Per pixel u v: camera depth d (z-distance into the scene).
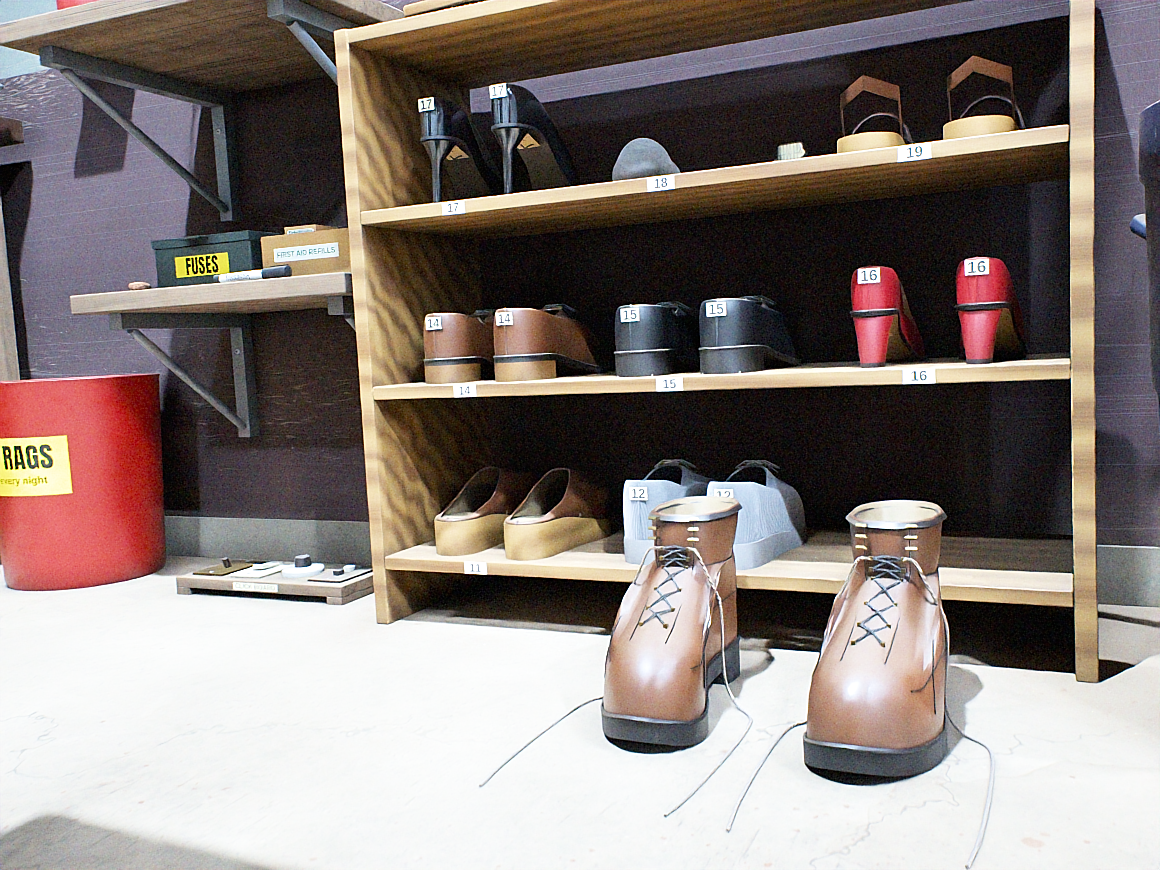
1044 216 1.412
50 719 1.185
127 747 1.085
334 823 0.882
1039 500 1.449
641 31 1.448
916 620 0.990
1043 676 1.153
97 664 1.391
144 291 1.649
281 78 1.869
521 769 0.972
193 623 1.579
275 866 0.815
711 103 1.585
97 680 1.321
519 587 1.696
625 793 0.909
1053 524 1.445
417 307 1.580
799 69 1.526
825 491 1.570
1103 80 1.369
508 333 1.396
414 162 1.577
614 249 1.673
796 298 1.560
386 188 1.513
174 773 1.009
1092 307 1.090
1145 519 1.398
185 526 2.117
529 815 0.877
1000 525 1.473
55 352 2.223
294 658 1.367
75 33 1.571
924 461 1.507
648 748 1.005
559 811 0.881
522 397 1.769
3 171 2.232
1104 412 1.405
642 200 1.349
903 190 1.394
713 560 1.134
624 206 1.400
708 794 0.899
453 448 1.667
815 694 0.940
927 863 0.769
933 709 0.937
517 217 1.460
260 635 1.489
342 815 0.896
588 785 0.929
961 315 1.186
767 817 0.852
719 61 1.573
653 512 1.156
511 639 1.400
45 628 1.600
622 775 0.947
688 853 0.799
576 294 1.709
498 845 0.828
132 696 1.249
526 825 0.859
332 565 1.802
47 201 2.188
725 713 1.087
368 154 1.475
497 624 1.479
